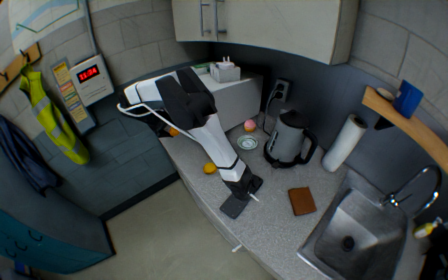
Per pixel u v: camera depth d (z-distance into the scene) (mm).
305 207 447
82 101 505
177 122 301
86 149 683
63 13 200
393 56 218
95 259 671
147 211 1278
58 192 621
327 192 495
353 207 505
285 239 386
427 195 193
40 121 320
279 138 535
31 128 347
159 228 1157
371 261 306
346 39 257
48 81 347
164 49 746
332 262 384
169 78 248
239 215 463
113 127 805
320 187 516
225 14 374
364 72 345
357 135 396
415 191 260
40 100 301
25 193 270
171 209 1315
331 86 492
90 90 509
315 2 176
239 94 665
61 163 596
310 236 376
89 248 604
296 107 698
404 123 186
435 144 122
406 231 237
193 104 280
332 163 533
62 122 457
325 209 444
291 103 710
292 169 593
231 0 319
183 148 702
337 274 248
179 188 1496
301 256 330
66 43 324
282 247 367
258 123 830
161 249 1004
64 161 612
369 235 418
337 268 354
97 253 663
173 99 256
